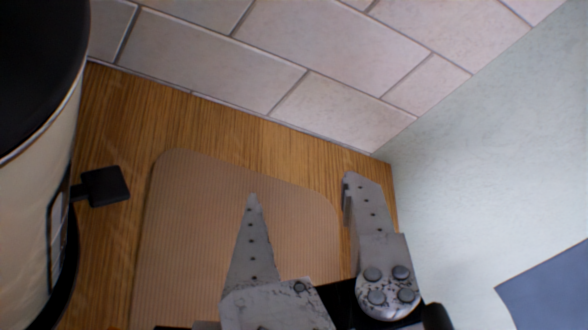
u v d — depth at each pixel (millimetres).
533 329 903
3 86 109
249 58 400
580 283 827
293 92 438
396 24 367
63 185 172
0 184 118
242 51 393
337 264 427
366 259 168
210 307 346
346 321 156
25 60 116
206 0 345
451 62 404
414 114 466
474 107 466
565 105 457
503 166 561
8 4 117
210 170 403
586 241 781
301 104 453
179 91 427
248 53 395
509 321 1303
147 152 381
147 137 388
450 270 871
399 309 151
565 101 452
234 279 175
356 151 519
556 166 562
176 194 375
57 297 275
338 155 496
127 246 337
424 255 800
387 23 366
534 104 458
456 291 991
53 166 146
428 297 1016
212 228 378
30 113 113
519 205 652
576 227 731
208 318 341
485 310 1157
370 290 157
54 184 158
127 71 409
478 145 523
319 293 166
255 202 213
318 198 451
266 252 187
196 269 355
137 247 340
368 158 519
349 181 223
